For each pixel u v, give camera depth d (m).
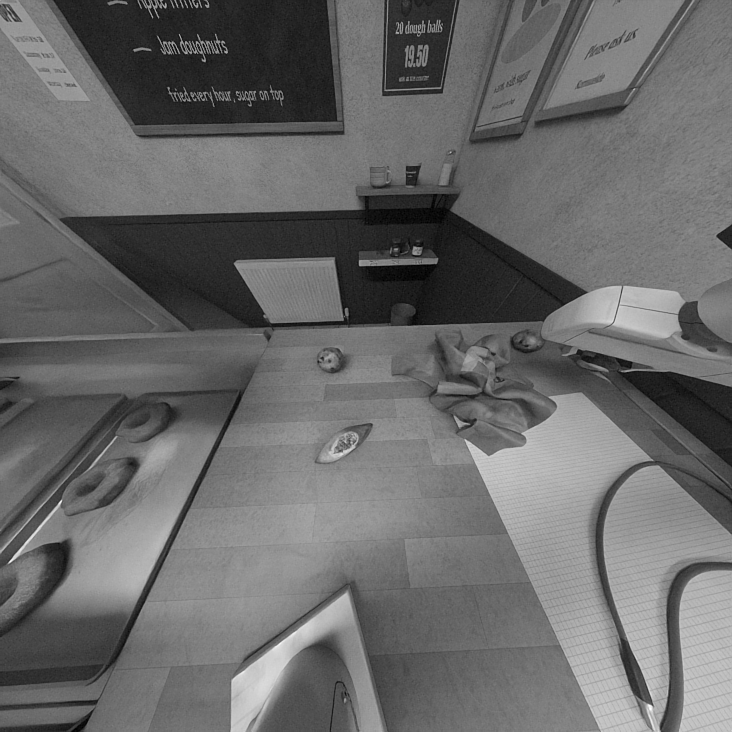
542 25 0.499
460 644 0.171
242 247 1.268
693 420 0.296
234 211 1.101
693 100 0.285
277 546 0.215
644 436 0.292
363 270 1.439
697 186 0.284
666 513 0.230
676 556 0.205
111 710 0.152
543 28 0.496
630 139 0.352
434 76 0.755
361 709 0.144
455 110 0.827
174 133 0.842
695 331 0.158
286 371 0.391
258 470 0.268
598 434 0.295
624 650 0.164
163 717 0.150
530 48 0.535
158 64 0.707
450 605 0.185
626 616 0.179
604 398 0.337
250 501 0.244
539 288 0.544
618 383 0.359
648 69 0.321
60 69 0.713
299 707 0.118
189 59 0.701
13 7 0.620
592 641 0.170
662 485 0.249
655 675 0.159
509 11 0.598
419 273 1.476
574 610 0.182
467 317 0.925
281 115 0.815
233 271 1.407
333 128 0.847
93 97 0.767
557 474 0.259
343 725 0.120
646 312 0.164
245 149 0.900
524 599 0.187
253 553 0.212
